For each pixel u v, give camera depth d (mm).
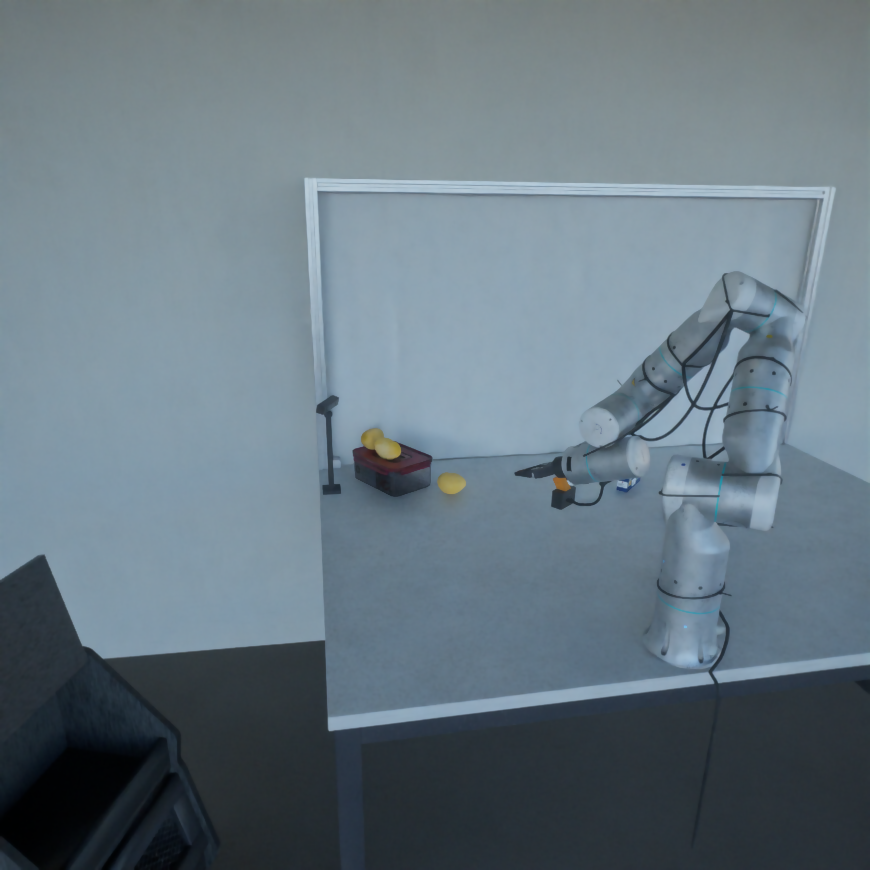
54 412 2374
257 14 2084
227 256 2296
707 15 2282
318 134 2218
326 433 2136
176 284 2300
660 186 2277
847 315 2727
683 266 2438
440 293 2312
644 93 2332
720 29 2303
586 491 2217
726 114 2398
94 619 2651
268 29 2101
